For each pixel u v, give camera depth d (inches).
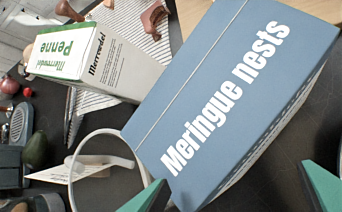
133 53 7.48
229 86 4.20
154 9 13.58
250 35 4.19
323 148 8.18
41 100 21.86
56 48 6.94
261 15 4.14
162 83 5.12
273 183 8.95
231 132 3.98
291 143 8.92
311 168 2.56
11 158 18.59
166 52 13.75
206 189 4.00
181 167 4.38
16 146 19.36
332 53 8.67
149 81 8.57
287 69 3.67
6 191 21.62
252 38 4.15
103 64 6.37
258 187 9.25
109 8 18.24
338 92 8.27
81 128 16.90
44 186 18.33
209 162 4.08
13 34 82.32
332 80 8.49
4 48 86.30
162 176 4.57
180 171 4.37
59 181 10.84
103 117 15.74
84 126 16.74
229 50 4.37
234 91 4.12
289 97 3.56
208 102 4.37
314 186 2.22
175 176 4.40
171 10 14.42
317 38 3.48
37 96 22.63
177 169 4.41
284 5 3.92
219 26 4.61
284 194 8.60
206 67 4.57
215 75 4.41
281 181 8.79
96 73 6.21
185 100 4.67
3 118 27.87
